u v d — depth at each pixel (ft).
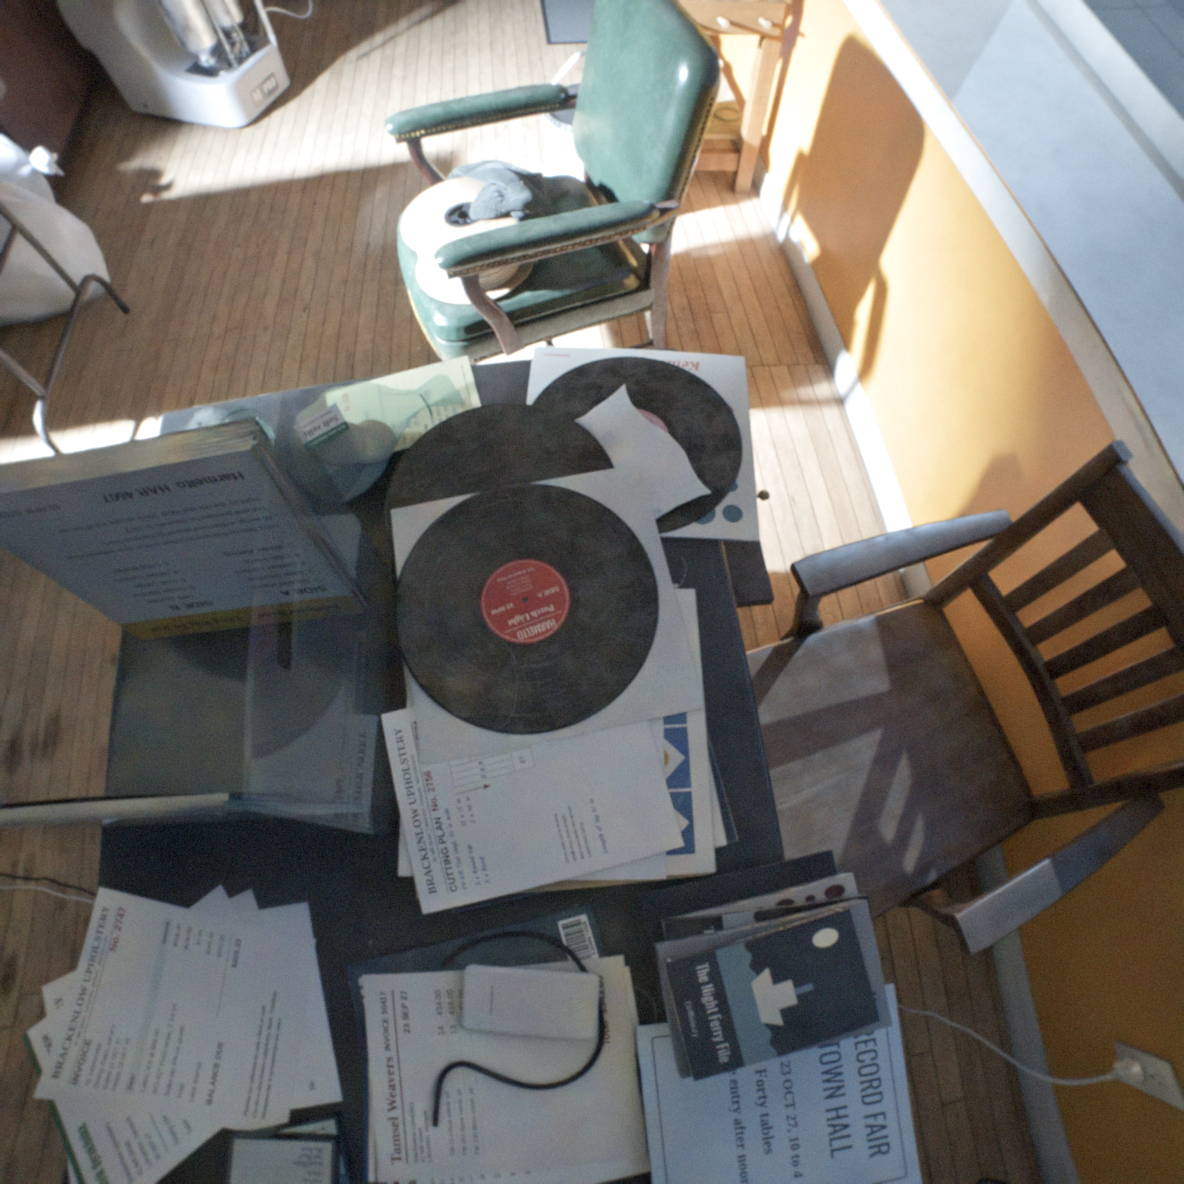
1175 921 2.825
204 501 1.765
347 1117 1.906
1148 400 2.796
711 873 2.216
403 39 8.745
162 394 5.976
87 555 1.880
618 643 2.401
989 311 3.822
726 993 1.734
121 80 7.391
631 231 4.112
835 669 3.683
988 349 3.915
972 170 3.633
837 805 3.412
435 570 2.454
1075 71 4.007
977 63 3.962
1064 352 3.244
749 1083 1.947
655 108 3.694
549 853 2.172
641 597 2.461
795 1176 1.836
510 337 4.666
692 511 2.768
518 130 7.760
